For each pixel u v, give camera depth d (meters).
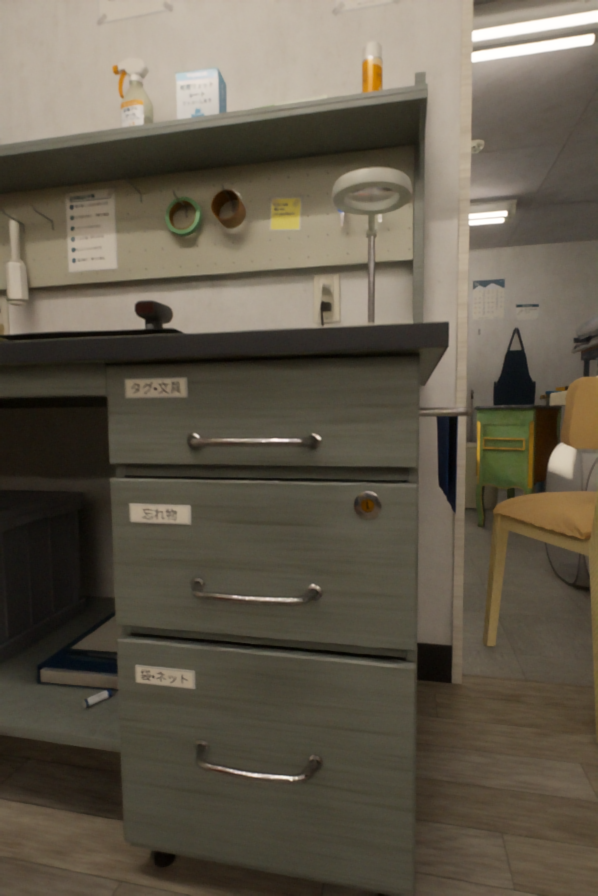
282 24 1.279
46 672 0.973
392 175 0.887
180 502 0.678
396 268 1.267
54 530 1.236
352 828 0.663
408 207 1.218
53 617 1.210
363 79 1.079
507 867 0.777
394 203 0.980
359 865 0.665
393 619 0.629
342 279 1.297
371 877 0.663
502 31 2.025
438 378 1.266
